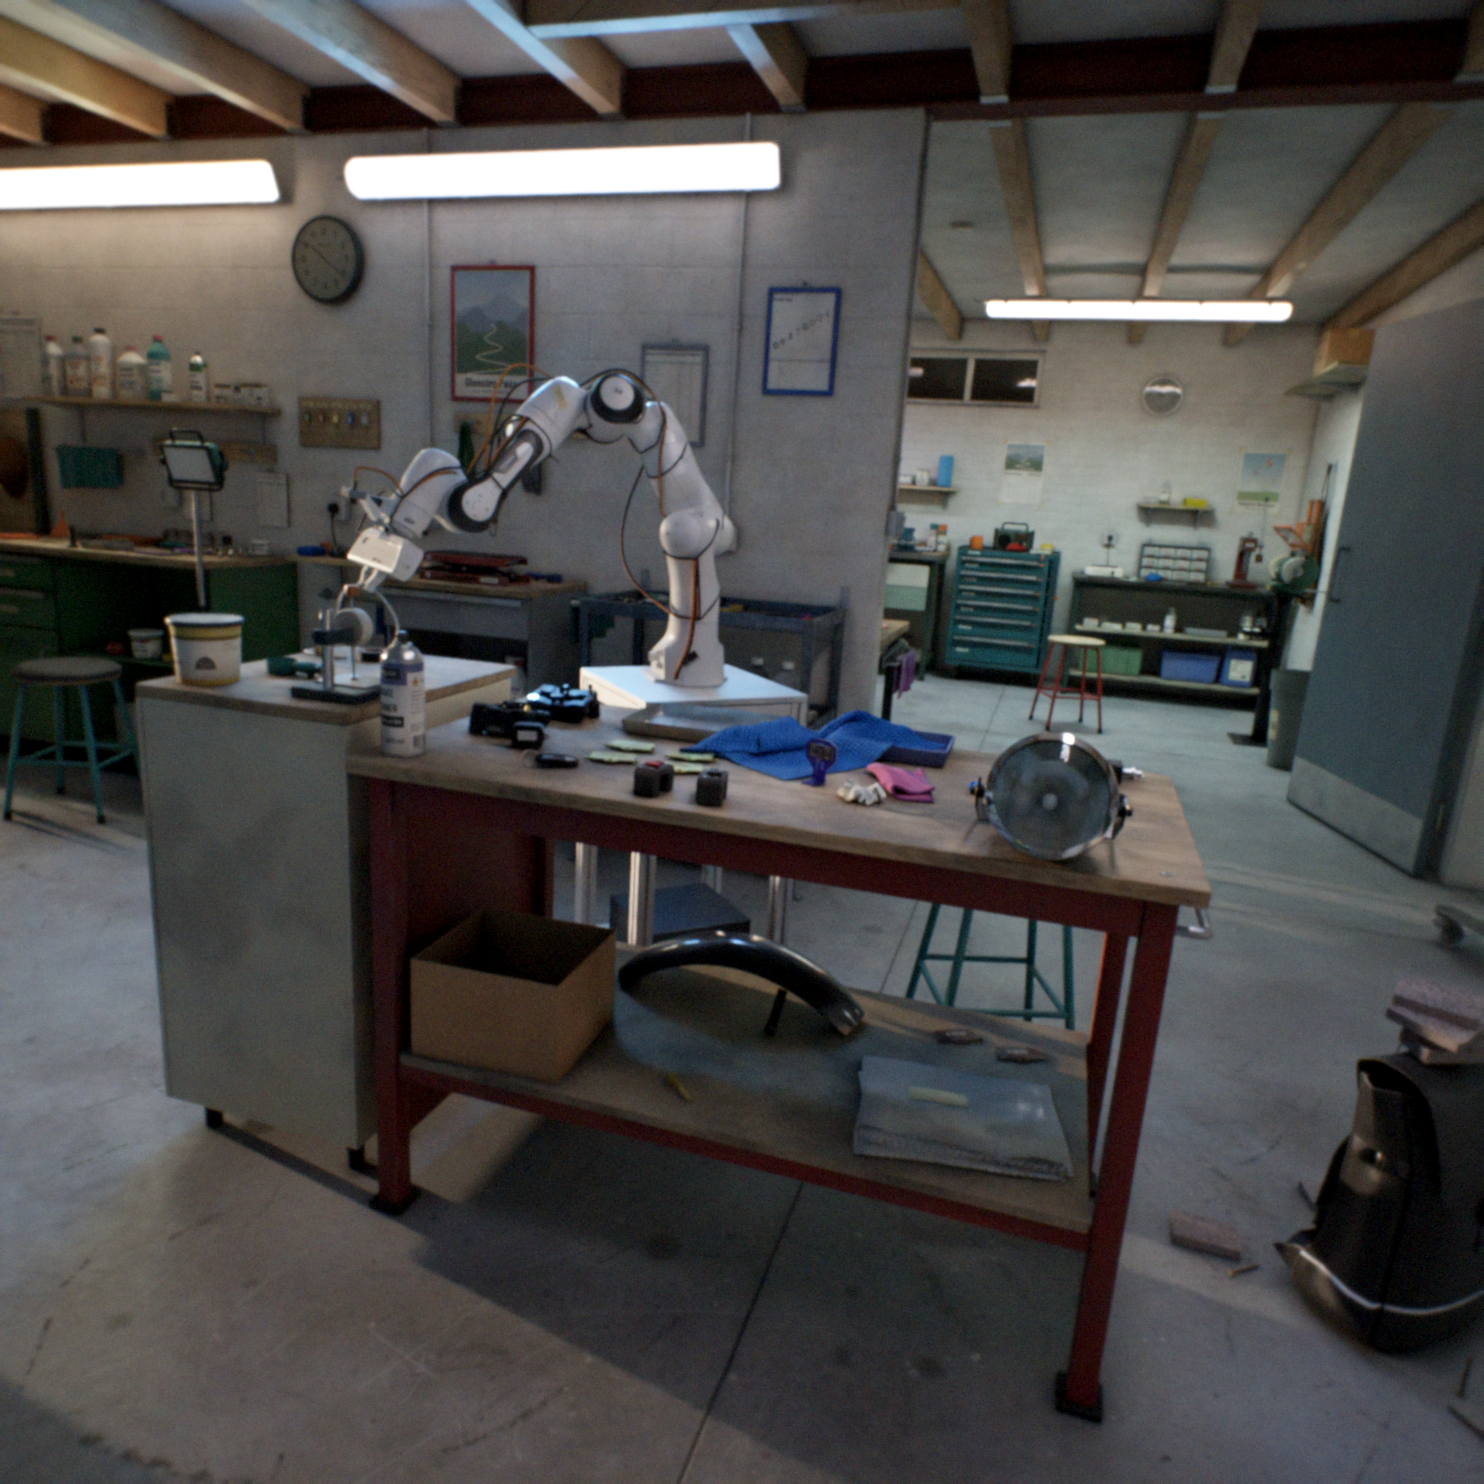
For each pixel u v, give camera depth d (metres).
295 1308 1.568
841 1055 1.799
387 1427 1.382
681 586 2.290
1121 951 1.841
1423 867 3.838
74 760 4.224
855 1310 1.632
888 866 1.398
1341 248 5.017
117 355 4.236
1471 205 4.247
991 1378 1.520
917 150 3.185
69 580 4.032
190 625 1.728
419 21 3.134
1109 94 2.994
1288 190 4.202
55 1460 1.309
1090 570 7.142
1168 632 7.098
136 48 3.084
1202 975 2.915
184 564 3.730
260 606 4.018
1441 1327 1.596
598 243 3.543
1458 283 4.528
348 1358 1.486
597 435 2.287
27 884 3.034
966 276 6.133
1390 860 3.989
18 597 4.042
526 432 2.131
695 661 2.323
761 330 3.437
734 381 3.477
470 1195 1.838
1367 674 4.231
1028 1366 1.546
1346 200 3.854
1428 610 3.863
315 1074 1.811
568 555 3.813
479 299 3.704
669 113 3.438
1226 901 3.497
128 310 4.175
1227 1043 2.543
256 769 1.712
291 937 1.764
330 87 3.710
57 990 2.449
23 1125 1.953
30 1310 1.534
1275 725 5.426
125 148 4.027
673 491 2.275
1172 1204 1.932
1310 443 7.006
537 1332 1.552
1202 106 3.018
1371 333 5.626
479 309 3.712
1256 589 6.890
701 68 3.325
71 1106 2.018
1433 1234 1.548
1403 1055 1.617
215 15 3.181
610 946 1.823
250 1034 1.838
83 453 4.294
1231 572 7.312
